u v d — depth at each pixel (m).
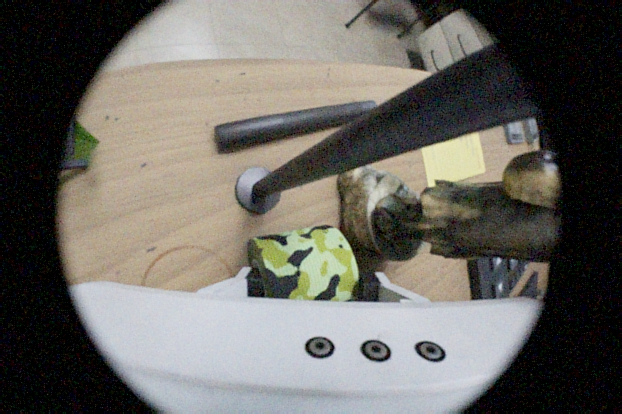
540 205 0.073
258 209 0.148
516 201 0.082
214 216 0.142
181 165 0.134
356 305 0.077
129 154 0.120
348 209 0.175
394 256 0.162
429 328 0.064
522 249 0.086
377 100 0.209
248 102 0.153
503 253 0.099
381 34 1.317
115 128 0.117
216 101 0.144
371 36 1.275
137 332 0.056
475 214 0.097
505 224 0.086
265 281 0.108
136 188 0.122
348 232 0.179
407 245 0.161
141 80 0.123
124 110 0.119
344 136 0.052
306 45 1.065
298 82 0.171
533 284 0.384
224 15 0.883
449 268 0.253
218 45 0.873
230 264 0.145
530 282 0.382
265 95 0.159
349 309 0.074
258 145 0.156
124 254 0.118
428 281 0.235
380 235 0.156
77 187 0.107
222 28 0.880
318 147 0.064
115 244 0.116
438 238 0.117
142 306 0.068
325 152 0.060
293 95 0.169
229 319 0.066
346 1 1.202
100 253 0.112
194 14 0.824
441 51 1.161
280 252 0.112
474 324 0.064
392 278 0.210
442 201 0.109
